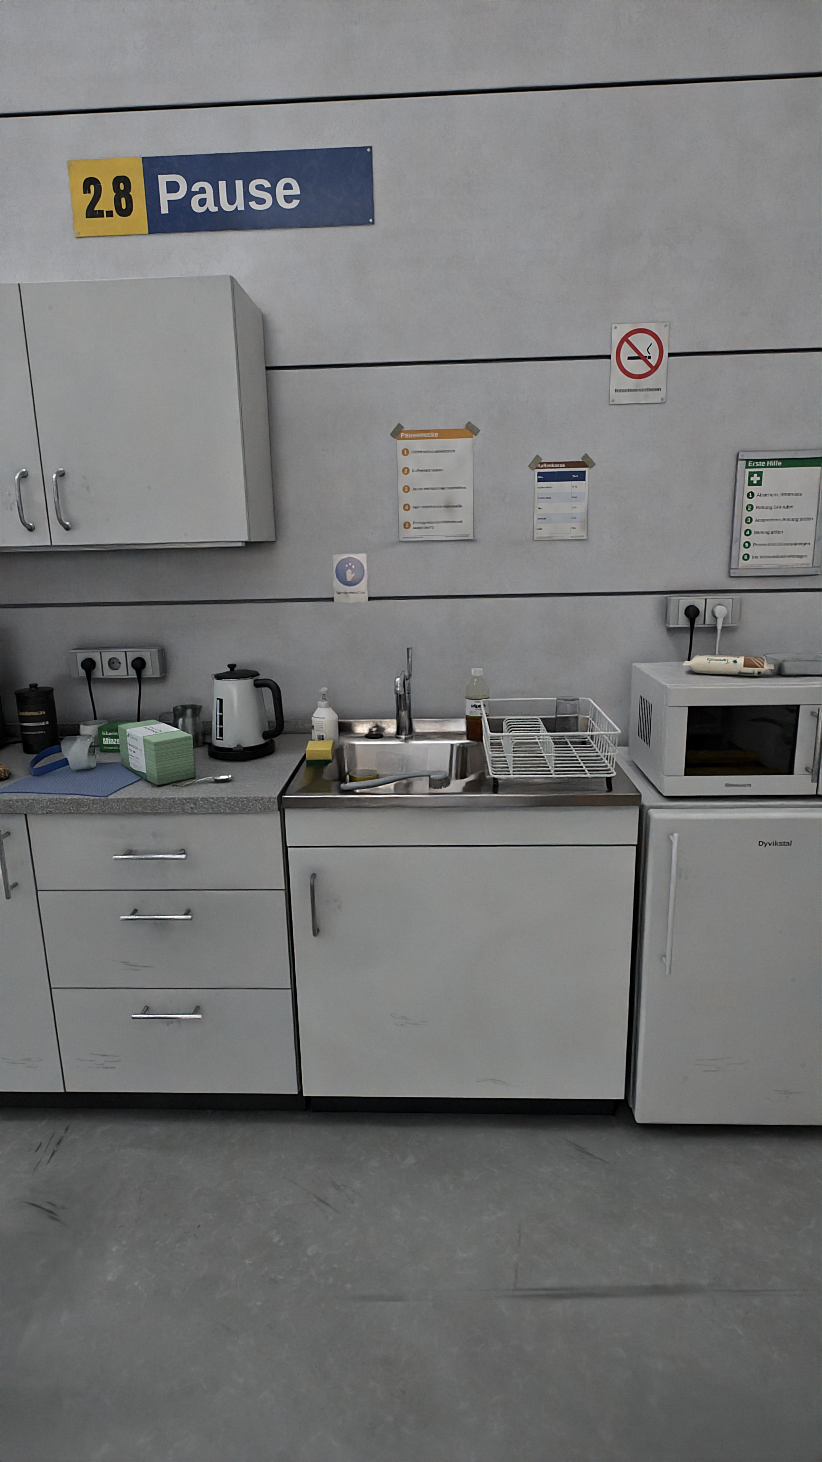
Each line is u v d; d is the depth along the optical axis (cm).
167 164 203.5
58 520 190.4
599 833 176.5
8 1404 136.5
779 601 222.4
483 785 180.0
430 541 222.8
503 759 193.0
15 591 231.2
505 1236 167.1
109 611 231.4
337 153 201.2
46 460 191.0
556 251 204.4
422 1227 169.8
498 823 177.0
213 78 198.8
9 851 184.5
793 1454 126.4
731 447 213.6
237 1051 194.3
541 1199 176.3
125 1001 192.4
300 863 181.3
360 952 185.9
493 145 199.5
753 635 224.9
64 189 206.1
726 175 198.8
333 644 230.7
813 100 194.3
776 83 193.8
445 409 214.5
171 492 191.5
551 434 214.8
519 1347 144.1
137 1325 149.9
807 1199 174.6
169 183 204.5
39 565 229.1
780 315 205.6
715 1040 186.1
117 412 187.7
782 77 194.7
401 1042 191.0
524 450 216.0
